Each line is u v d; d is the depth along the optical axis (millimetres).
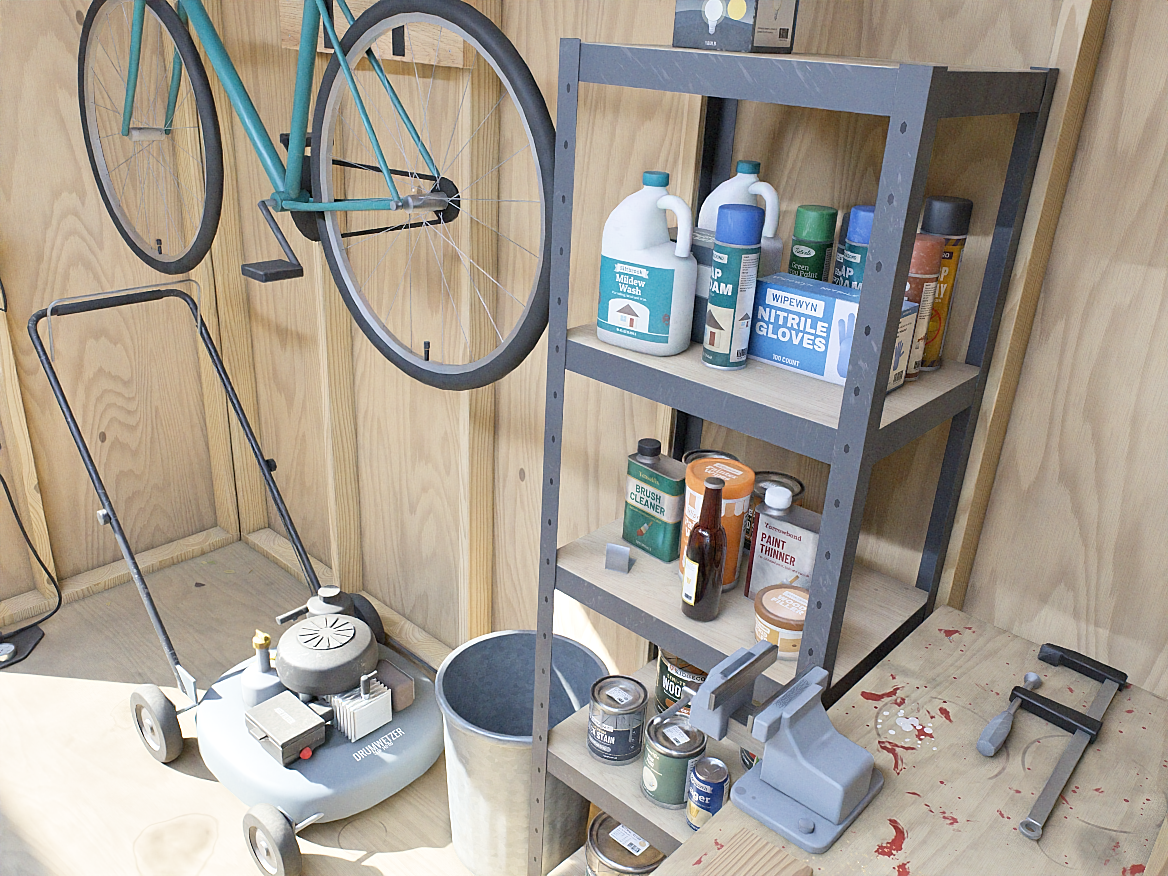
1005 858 1094
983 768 1228
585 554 1666
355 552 3001
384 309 2601
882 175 1069
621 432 2126
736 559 1558
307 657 2236
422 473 2685
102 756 2397
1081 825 1147
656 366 1374
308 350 2919
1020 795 1188
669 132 1832
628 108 1882
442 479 2629
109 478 3051
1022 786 1202
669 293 1370
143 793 2293
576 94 1330
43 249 2702
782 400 1276
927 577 1609
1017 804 1173
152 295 2697
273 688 2320
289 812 2142
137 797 2281
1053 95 1295
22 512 2859
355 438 2862
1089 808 1174
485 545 2528
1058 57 1279
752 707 1217
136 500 3143
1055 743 1280
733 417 1298
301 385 3002
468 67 1989
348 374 2771
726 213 1296
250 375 3171
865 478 1212
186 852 2142
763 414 1264
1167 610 1456
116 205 2559
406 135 2350
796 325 1362
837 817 1101
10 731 2459
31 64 2542
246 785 2163
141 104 2779
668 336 1396
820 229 1479
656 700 1895
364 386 2766
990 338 1408
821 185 1652
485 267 2224
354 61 1744
